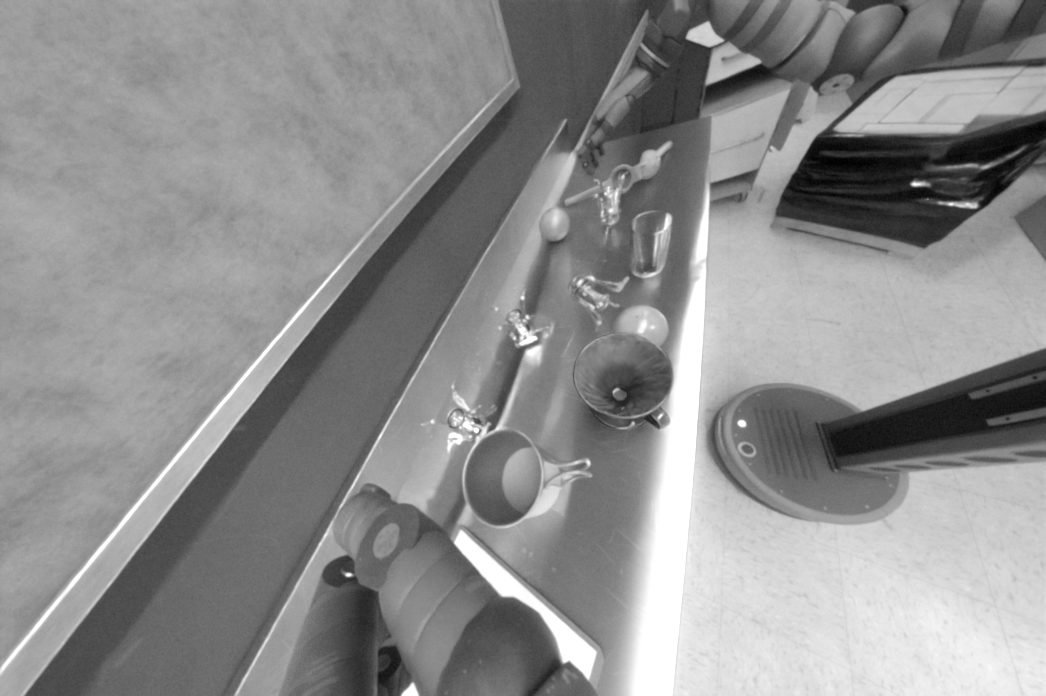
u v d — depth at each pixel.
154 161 0.171
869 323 0.985
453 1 0.363
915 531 0.688
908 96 0.961
